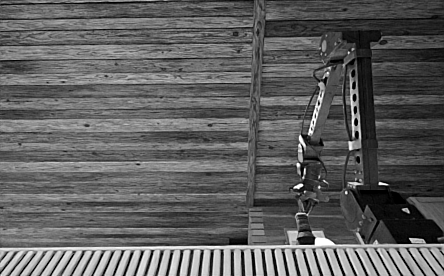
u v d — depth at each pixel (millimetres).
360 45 485
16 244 3027
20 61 1732
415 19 1547
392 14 1526
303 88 1819
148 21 1567
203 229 2794
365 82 481
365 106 478
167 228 2798
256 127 1995
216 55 1683
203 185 2395
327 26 1577
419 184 2359
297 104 1886
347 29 1585
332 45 537
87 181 2395
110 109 1940
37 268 268
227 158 2207
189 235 2874
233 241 2990
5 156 2228
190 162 2231
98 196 2504
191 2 1510
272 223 2387
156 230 2816
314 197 777
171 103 1895
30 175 2359
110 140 2111
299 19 1549
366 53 481
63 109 1951
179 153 2182
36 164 2269
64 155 2212
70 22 1577
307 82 1792
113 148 2151
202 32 1607
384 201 451
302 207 800
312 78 1774
